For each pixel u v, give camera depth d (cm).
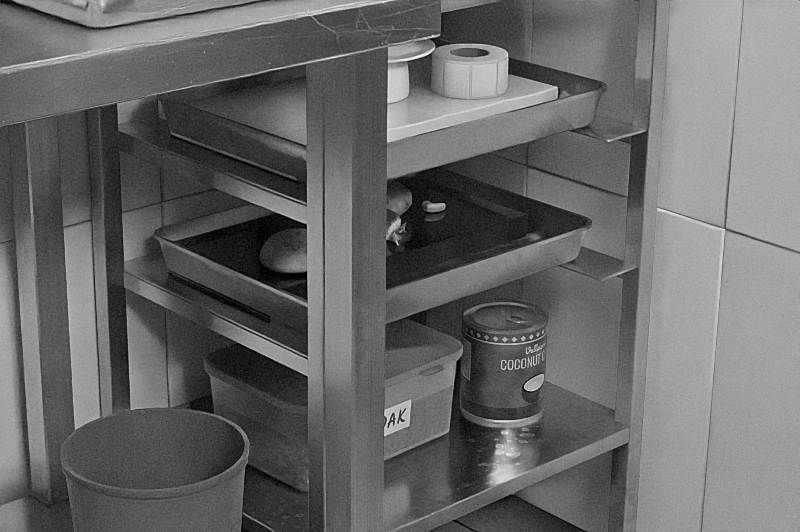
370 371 153.7
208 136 188.7
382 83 145.6
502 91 199.8
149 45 125.4
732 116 196.4
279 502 193.2
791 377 198.5
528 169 221.4
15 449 202.2
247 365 199.8
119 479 176.1
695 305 206.4
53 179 187.2
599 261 205.8
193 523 162.8
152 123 198.7
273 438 195.5
